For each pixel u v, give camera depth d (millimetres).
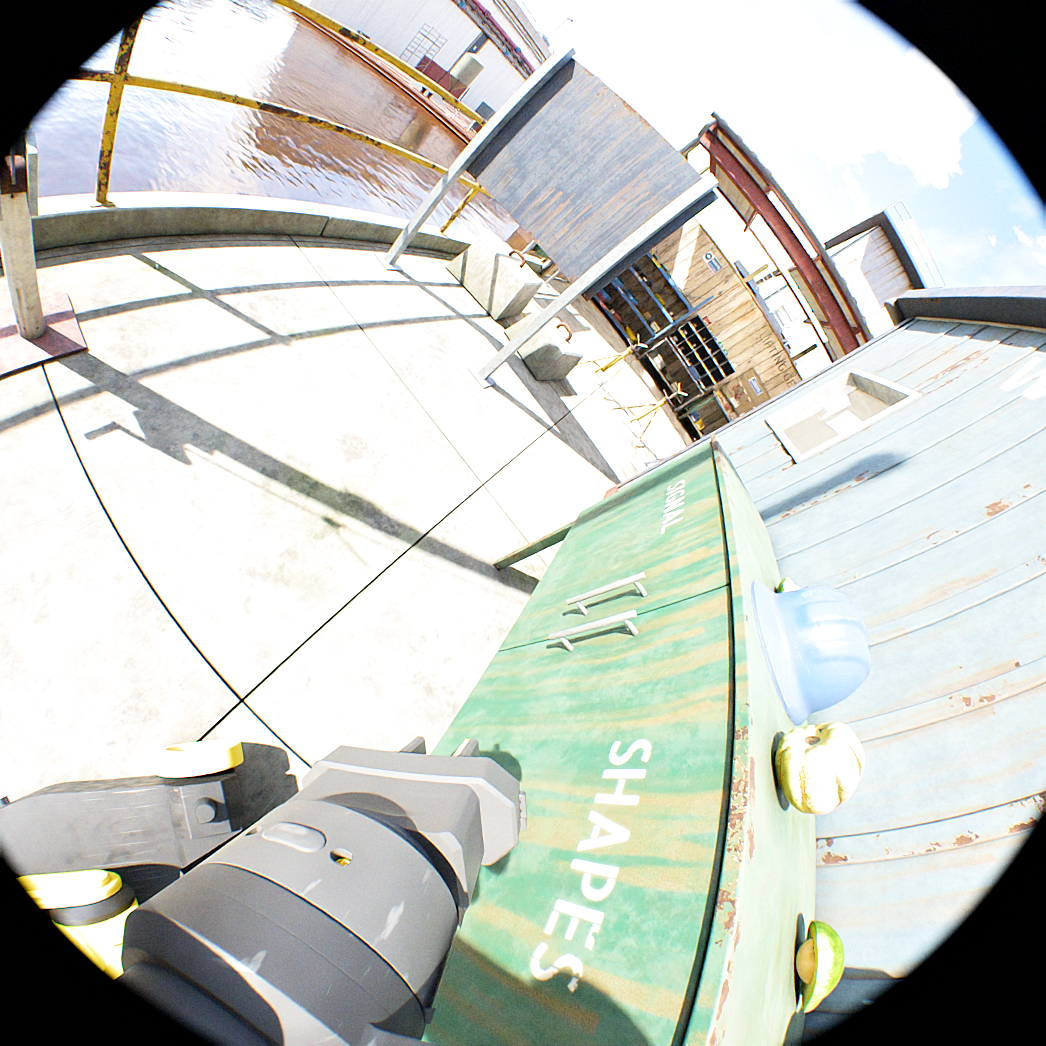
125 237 828
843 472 955
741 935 130
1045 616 240
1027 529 338
